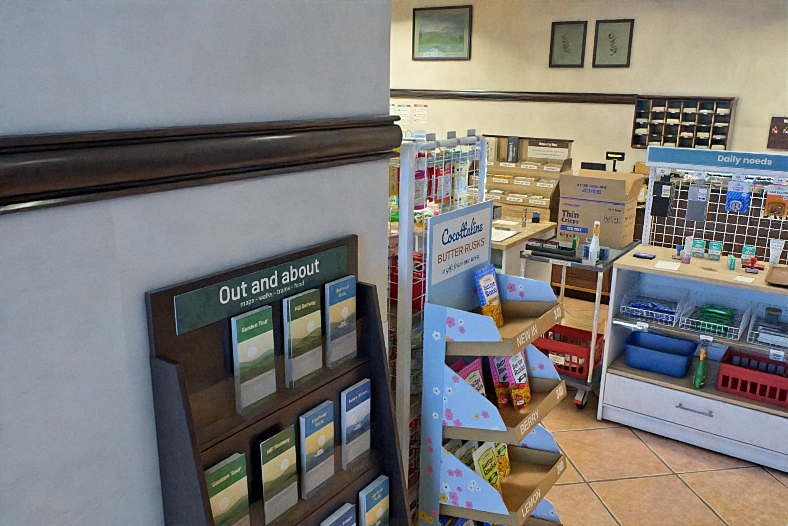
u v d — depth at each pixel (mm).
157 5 1101
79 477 1126
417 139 2290
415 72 8517
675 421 3336
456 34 8063
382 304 1813
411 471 2269
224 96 1248
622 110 7149
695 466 3169
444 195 2084
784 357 2997
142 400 1207
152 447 1243
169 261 1206
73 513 1127
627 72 7038
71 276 1054
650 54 6871
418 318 2032
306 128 1437
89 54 1019
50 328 1040
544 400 2013
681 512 2825
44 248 1011
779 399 3164
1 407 996
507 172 6062
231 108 1267
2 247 960
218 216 1284
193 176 1209
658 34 6787
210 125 1214
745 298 3474
